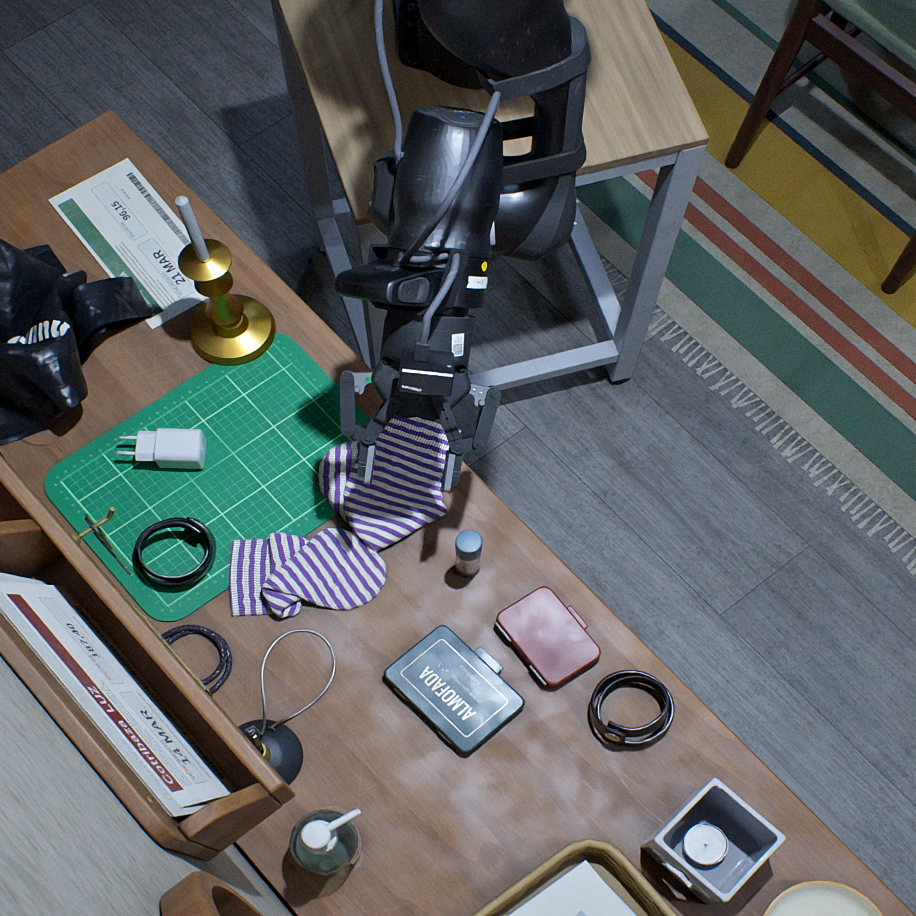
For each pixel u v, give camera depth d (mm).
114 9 2641
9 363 1387
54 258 1535
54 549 1045
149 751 939
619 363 2255
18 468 1447
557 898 1280
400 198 1187
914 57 2051
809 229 2461
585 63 1153
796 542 2250
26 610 969
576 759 1337
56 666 934
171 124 2545
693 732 1347
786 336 2383
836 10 2103
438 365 1151
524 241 1281
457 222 1176
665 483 2287
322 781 1329
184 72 2588
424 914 1285
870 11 2073
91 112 2555
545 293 2417
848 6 2082
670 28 2622
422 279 1163
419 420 1464
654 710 1355
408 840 1309
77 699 917
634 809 1320
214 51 2605
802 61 2594
